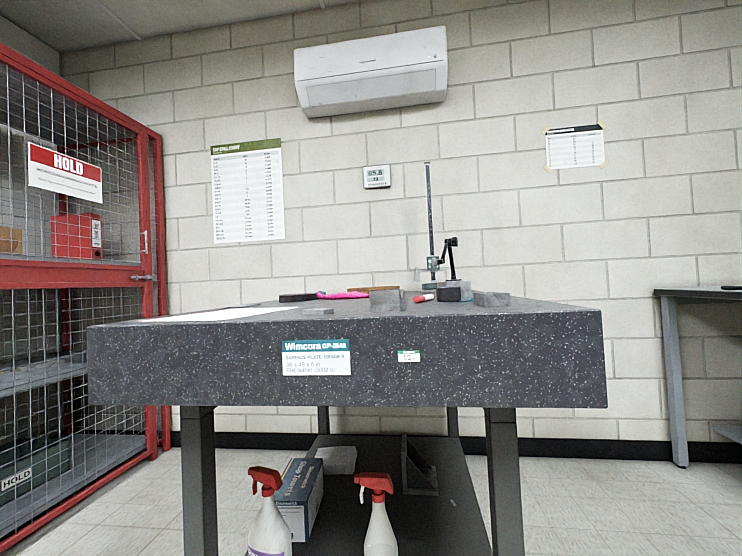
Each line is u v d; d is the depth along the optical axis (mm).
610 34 1639
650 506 1271
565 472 1509
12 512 1278
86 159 2069
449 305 675
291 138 1874
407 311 587
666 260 1583
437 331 512
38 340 1911
